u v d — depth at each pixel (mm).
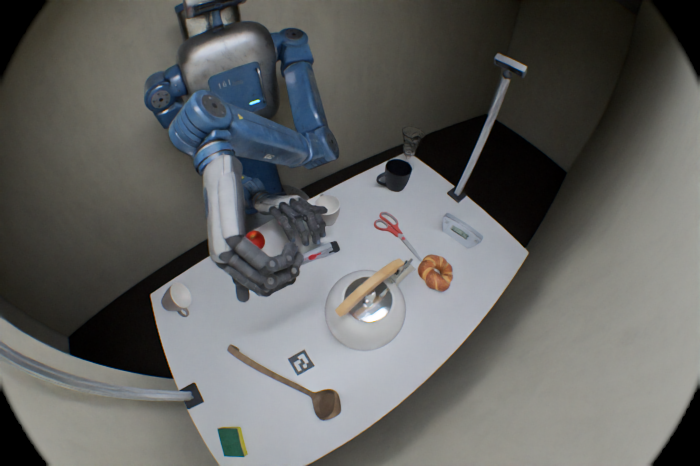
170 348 482
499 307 908
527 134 2561
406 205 792
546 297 505
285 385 466
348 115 1612
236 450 335
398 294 486
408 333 546
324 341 534
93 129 563
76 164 570
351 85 1420
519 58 1982
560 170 2282
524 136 2621
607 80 1074
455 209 788
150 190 1025
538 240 1263
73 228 704
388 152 2189
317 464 543
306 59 647
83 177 641
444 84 1949
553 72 1695
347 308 374
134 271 1241
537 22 1401
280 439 383
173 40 592
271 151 430
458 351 856
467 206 798
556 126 2093
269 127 404
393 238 713
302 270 646
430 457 276
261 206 613
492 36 1710
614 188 424
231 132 316
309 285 621
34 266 473
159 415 367
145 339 1088
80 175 619
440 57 1633
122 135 715
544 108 2113
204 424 376
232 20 556
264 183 1260
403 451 361
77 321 942
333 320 471
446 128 2555
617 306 179
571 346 238
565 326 303
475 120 2786
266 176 1235
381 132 1969
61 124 385
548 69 1731
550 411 164
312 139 569
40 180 391
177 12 405
